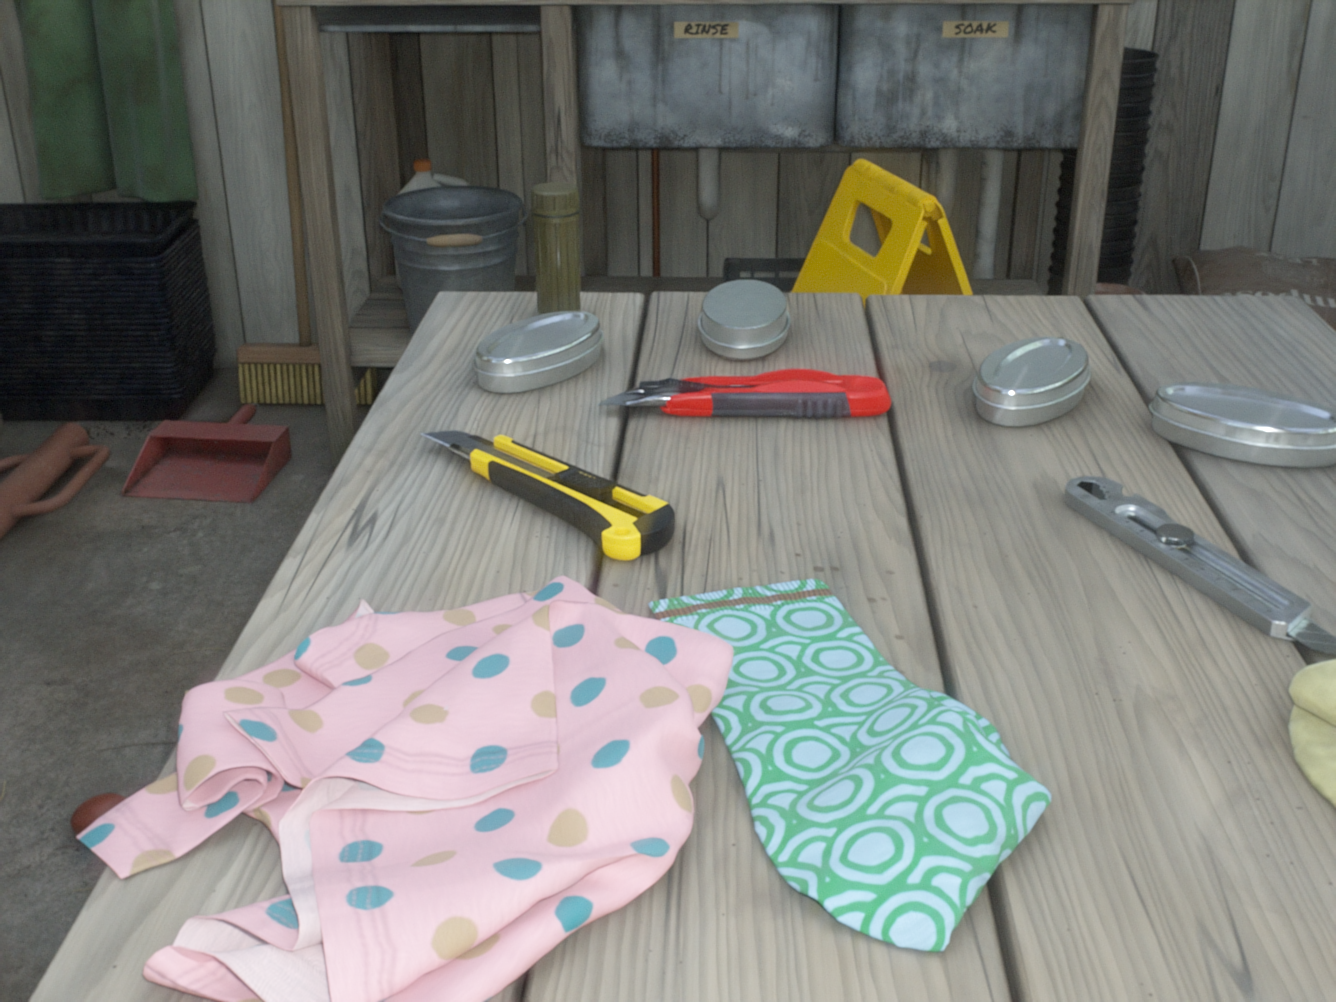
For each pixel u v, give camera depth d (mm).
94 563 2505
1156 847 508
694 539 712
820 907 483
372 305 2899
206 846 513
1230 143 2995
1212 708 581
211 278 3224
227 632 2302
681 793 509
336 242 2553
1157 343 943
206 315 3167
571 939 471
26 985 1637
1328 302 2658
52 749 2032
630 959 463
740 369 910
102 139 3031
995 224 3010
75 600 2394
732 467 784
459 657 596
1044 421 831
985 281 2996
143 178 2968
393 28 2418
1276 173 3015
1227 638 627
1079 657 615
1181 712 579
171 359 2977
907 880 474
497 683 560
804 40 2407
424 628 621
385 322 2810
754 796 529
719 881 494
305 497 2723
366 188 3123
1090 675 603
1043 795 513
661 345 948
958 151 2667
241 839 516
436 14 2514
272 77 3037
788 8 2388
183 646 2264
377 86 2948
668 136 2483
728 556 696
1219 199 3042
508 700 552
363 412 3077
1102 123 2387
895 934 466
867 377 855
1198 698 588
